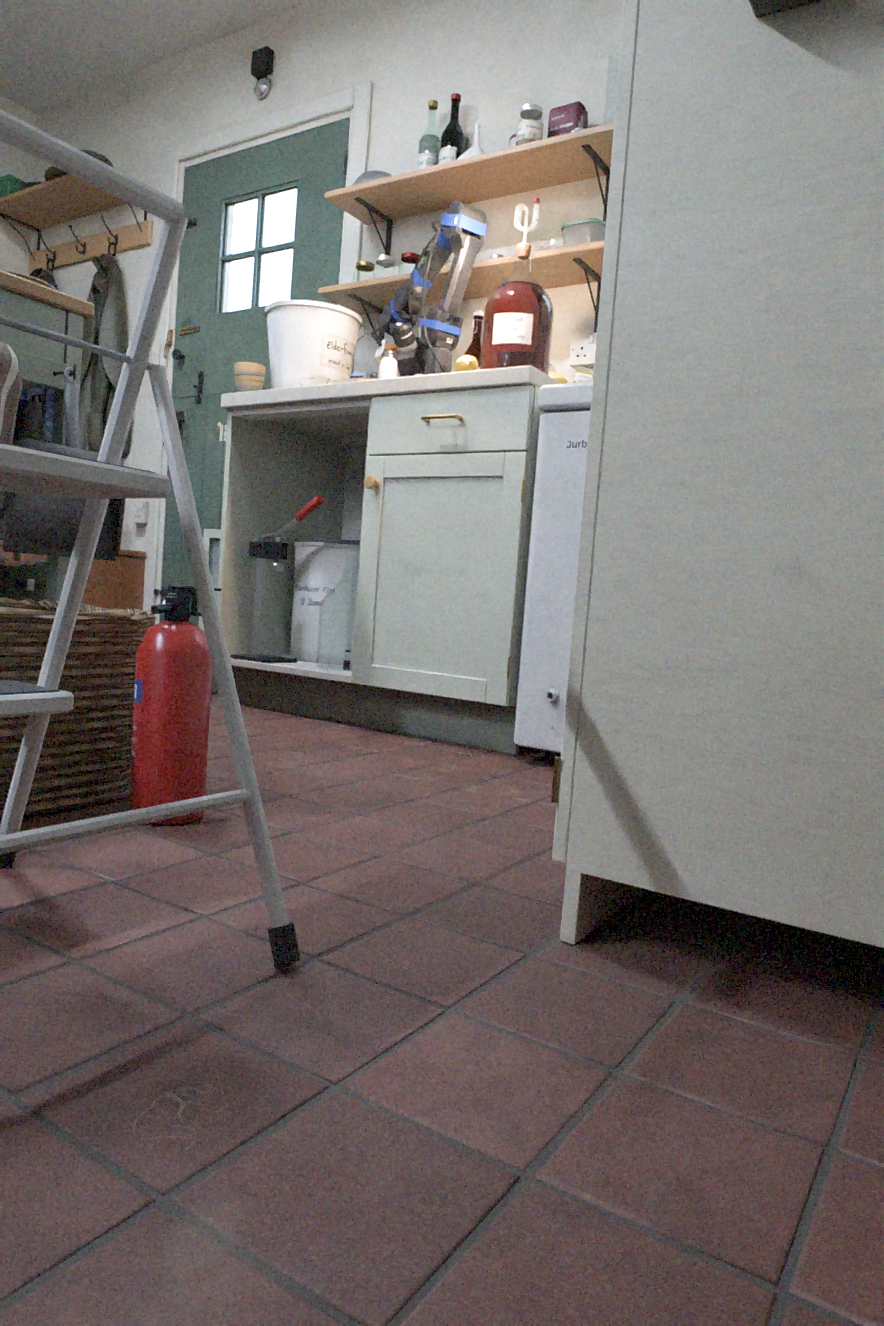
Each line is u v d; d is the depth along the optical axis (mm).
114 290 3532
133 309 3585
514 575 1996
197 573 869
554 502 1905
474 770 1858
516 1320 434
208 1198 505
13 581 1693
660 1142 591
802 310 790
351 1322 427
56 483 772
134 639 1347
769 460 810
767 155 803
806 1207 537
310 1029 712
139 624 1350
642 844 887
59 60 3492
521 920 997
